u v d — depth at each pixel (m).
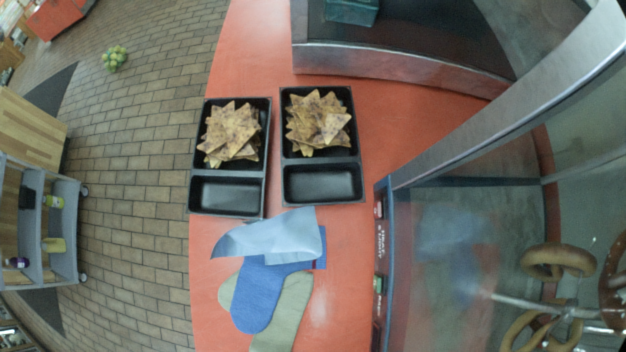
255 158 0.355
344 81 0.419
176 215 1.252
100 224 1.227
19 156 0.750
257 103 0.385
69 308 1.049
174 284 1.161
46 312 0.989
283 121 0.378
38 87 1.586
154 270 1.175
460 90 0.397
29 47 2.027
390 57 0.340
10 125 0.617
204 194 0.371
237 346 0.316
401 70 0.370
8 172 0.636
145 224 1.236
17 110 0.666
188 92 1.429
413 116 0.405
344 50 0.335
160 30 1.600
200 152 0.369
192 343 1.078
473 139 0.125
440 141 0.169
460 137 0.140
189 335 1.090
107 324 1.060
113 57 1.384
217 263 0.349
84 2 1.607
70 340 0.964
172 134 1.362
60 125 1.193
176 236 1.225
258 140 0.363
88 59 1.591
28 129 0.821
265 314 0.326
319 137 0.347
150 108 1.410
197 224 0.362
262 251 0.348
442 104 0.413
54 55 1.716
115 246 1.198
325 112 0.345
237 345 0.317
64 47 1.725
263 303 0.330
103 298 1.107
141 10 1.714
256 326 0.322
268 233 0.337
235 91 0.415
